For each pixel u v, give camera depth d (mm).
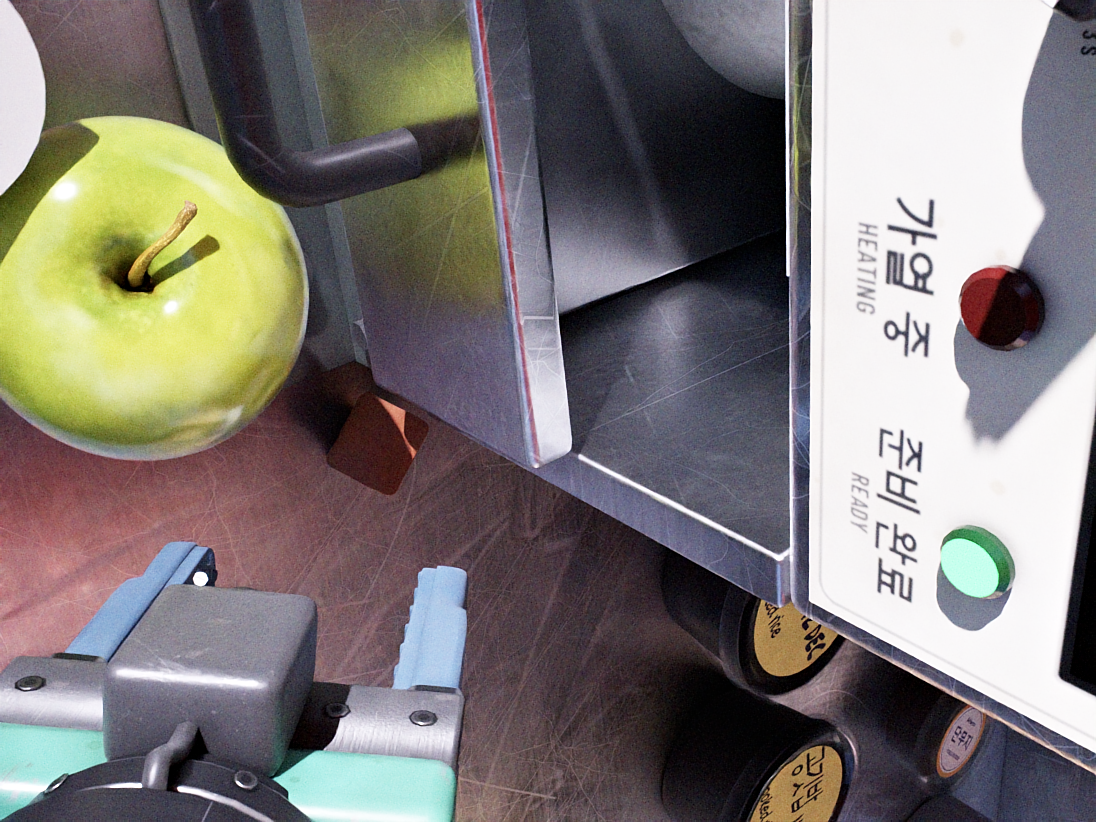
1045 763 782
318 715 178
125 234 232
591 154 325
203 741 157
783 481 251
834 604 215
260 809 147
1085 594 168
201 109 293
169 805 137
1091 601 168
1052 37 141
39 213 226
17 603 306
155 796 138
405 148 243
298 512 355
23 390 233
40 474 299
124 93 283
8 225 226
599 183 331
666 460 265
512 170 228
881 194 171
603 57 317
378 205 270
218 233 237
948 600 191
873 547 201
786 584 228
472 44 215
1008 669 186
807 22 171
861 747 660
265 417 337
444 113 232
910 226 169
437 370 277
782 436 270
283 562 358
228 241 238
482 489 403
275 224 249
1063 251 151
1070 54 140
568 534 440
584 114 319
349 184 237
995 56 148
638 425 282
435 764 168
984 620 186
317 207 323
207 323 236
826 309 189
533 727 462
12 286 226
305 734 173
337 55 259
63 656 197
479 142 225
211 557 251
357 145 238
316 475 355
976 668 192
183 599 174
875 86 165
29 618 309
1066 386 158
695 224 362
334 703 181
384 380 305
